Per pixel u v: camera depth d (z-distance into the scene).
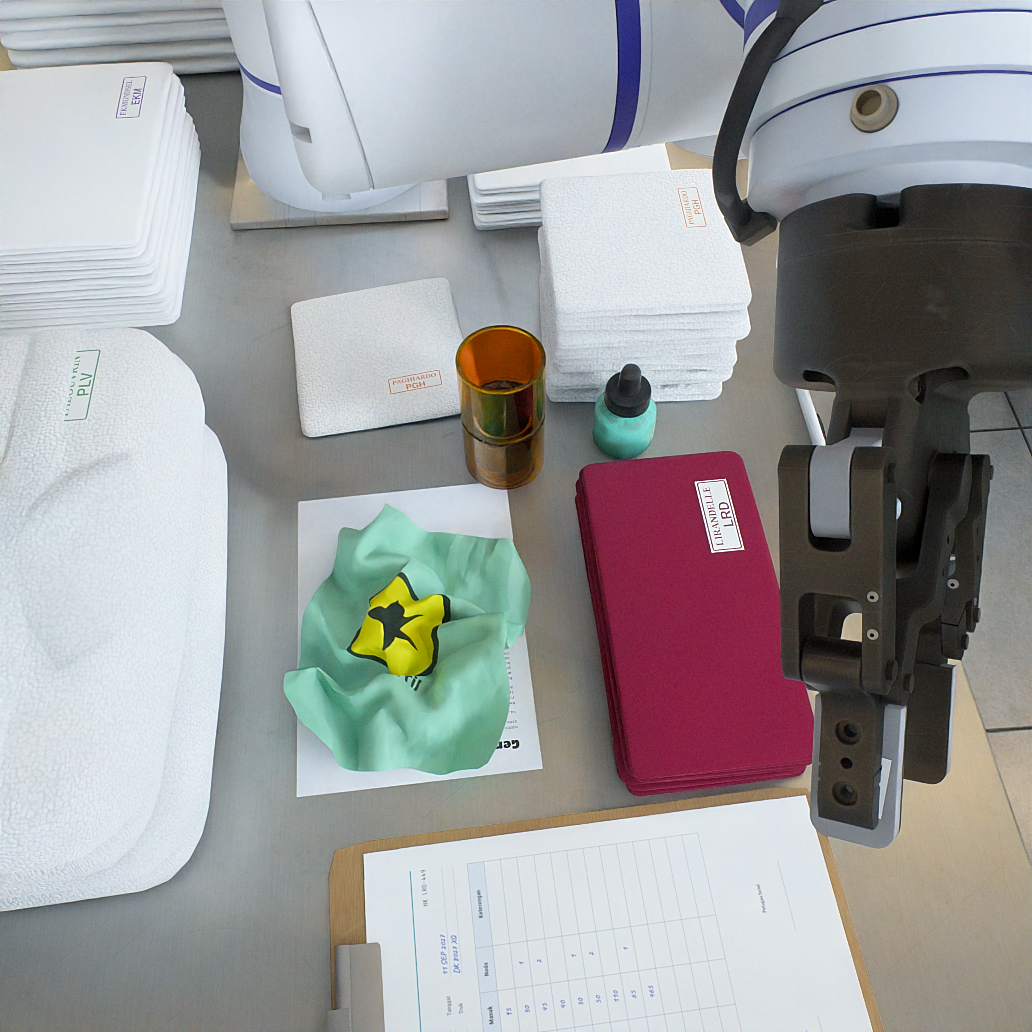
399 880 0.618
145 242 0.808
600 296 0.725
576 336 0.752
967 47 0.221
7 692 0.515
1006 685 1.628
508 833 0.633
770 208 0.291
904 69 0.226
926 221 0.236
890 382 0.241
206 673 0.635
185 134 0.942
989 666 1.646
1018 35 0.220
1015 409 1.931
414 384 0.816
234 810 0.647
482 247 0.923
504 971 0.589
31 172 0.837
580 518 0.742
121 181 0.831
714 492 0.724
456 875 0.619
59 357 0.636
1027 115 0.224
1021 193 0.236
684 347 0.773
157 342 0.652
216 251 0.925
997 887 0.614
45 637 0.530
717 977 0.586
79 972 0.596
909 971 0.590
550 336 0.779
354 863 0.625
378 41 0.321
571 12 0.328
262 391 0.834
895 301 0.240
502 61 0.331
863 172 0.250
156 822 0.569
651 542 0.703
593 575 0.701
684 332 0.751
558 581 0.734
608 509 0.719
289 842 0.635
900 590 0.246
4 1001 0.588
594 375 0.799
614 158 0.907
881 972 0.590
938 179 0.241
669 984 0.584
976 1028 0.573
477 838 0.631
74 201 0.817
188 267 0.914
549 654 0.702
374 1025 0.572
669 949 0.594
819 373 0.266
